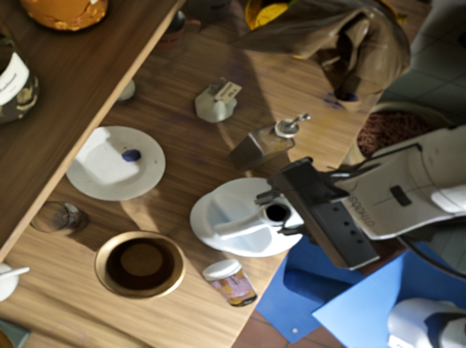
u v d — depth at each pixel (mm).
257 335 1560
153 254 738
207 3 772
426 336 762
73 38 416
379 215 284
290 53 686
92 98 406
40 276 758
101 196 762
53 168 394
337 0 752
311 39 672
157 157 777
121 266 732
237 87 702
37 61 412
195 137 801
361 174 292
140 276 731
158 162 775
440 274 878
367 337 857
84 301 751
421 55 1029
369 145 1155
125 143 792
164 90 817
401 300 870
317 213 328
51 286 755
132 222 774
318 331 1562
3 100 335
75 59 413
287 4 826
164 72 823
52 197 782
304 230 446
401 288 874
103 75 410
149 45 420
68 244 768
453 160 268
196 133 802
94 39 416
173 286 625
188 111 810
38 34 417
